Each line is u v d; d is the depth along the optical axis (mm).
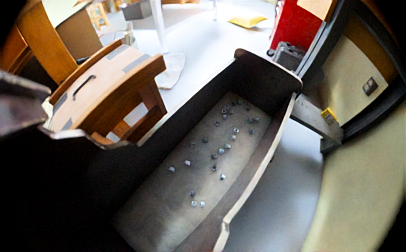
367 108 262
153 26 918
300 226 418
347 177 329
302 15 515
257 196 526
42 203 82
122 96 206
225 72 469
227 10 1938
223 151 488
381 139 163
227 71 479
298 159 597
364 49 141
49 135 91
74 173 153
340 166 412
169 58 1000
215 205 410
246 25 1286
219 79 465
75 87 229
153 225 368
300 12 505
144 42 1207
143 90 372
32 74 383
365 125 263
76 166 154
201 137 532
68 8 1273
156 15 686
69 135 125
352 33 146
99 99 172
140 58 254
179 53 981
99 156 199
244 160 485
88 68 265
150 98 381
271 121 543
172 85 821
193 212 398
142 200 412
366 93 271
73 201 164
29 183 58
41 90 79
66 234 129
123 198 372
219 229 198
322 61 262
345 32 168
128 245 309
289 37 737
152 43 1174
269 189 537
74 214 173
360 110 336
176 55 985
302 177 548
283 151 624
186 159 490
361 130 294
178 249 285
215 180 453
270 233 429
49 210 97
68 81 226
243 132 541
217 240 162
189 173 466
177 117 382
